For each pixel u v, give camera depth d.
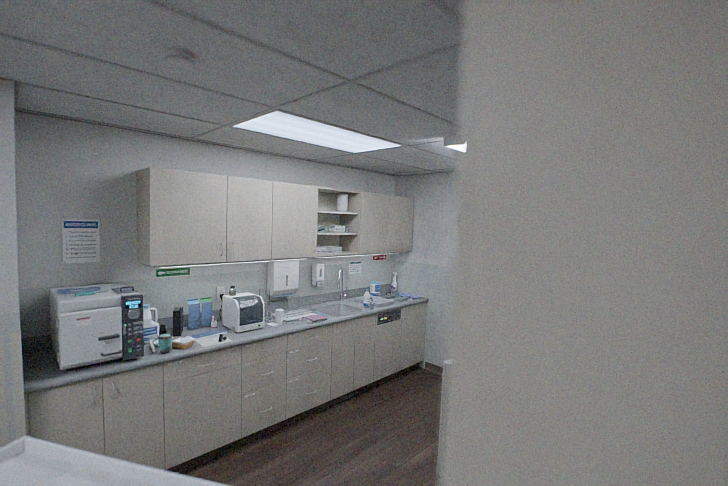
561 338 0.342
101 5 1.041
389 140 2.700
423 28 1.126
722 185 0.261
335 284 4.176
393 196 4.281
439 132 2.423
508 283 0.377
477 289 0.401
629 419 0.305
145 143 2.692
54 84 1.708
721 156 0.261
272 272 3.445
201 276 3.068
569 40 0.330
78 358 2.021
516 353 0.372
